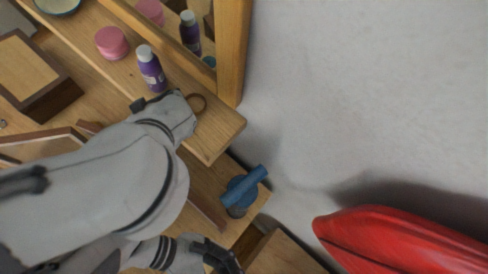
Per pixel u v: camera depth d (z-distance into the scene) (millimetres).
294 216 897
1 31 1829
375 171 400
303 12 283
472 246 273
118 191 199
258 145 651
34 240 188
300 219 872
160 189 218
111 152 219
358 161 411
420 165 328
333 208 614
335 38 279
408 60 243
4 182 193
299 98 397
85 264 344
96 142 239
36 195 189
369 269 436
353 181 465
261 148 652
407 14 218
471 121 248
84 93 875
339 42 280
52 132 661
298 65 347
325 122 396
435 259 293
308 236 961
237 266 583
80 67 917
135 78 609
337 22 264
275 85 415
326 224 473
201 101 595
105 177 205
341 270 987
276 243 1082
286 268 1052
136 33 653
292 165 596
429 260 296
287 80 385
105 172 206
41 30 2012
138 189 200
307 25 292
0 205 183
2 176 188
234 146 793
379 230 336
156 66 525
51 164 206
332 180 516
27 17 1947
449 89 239
